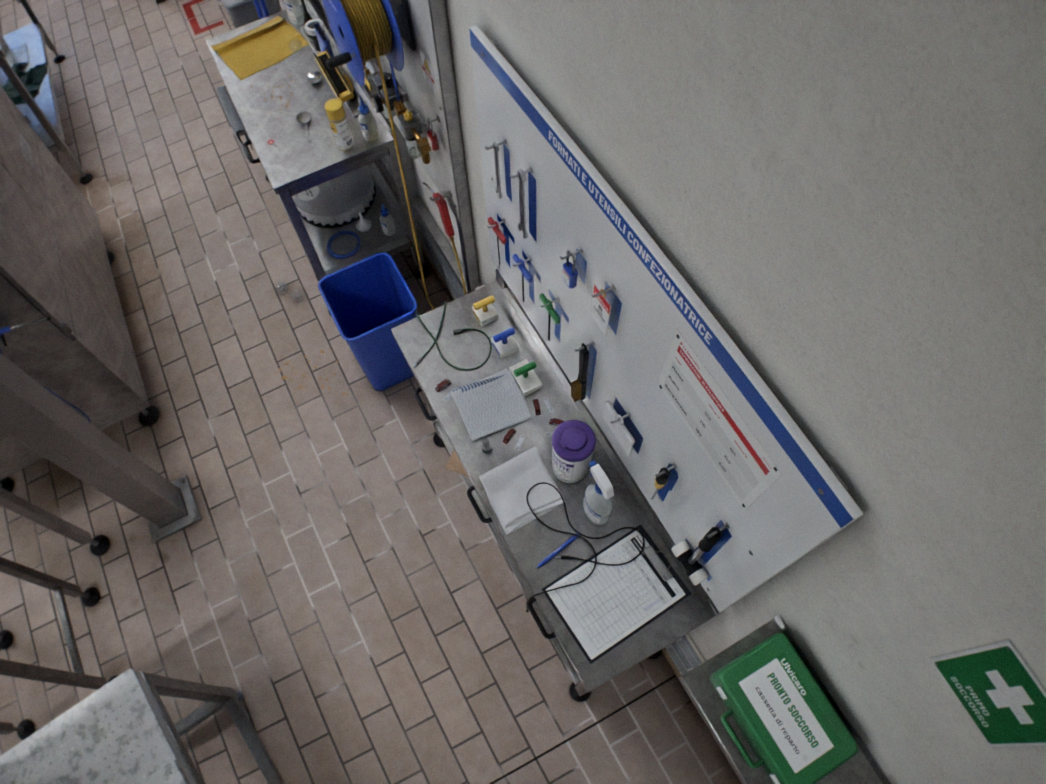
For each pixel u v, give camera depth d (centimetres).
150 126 383.8
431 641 258.1
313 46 279.3
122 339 288.3
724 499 132.2
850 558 105.5
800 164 77.3
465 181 208.5
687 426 132.8
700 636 202.0
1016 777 87.0
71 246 272.5
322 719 245.6
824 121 70.8
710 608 173.5
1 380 174.6
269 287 330.7
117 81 403.6
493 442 198.8
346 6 163.3
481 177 194.5
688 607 177.6
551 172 137.1
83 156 375.0
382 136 256.0
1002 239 57.6
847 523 95.6
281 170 249.4
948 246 63.5
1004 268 58.7
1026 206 53.9
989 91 52.2
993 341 63.4
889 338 76.8
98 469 225.3
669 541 179.9
